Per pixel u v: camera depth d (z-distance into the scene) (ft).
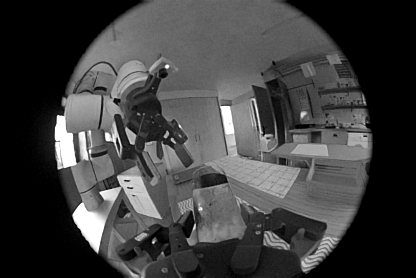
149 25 0.899
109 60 1.184
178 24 1.348
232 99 12.411
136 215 1.678
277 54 3.127
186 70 4.553
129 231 2.146
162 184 4.695
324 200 0.416
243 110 10.661
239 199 1.023
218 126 8.794
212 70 5.103
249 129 10.576
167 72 0.435
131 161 7.120
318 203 0.445
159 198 4.058
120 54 1.357
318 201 0.466
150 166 0.301
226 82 7.157
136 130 0.378
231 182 1.476
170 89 6.358
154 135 0.438
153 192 3.775
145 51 2.033
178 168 7.157
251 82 7.406
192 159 0.530
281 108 7.073
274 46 2.539
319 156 1.136
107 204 0.818
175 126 0.626
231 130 20.539
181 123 7.196
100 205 0.694
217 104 8.690
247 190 1.168
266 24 1.288
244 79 6.786
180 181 1.667
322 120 3.977
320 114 4.019
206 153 8.290
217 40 2.559
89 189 0.587
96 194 0.732
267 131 6.651
